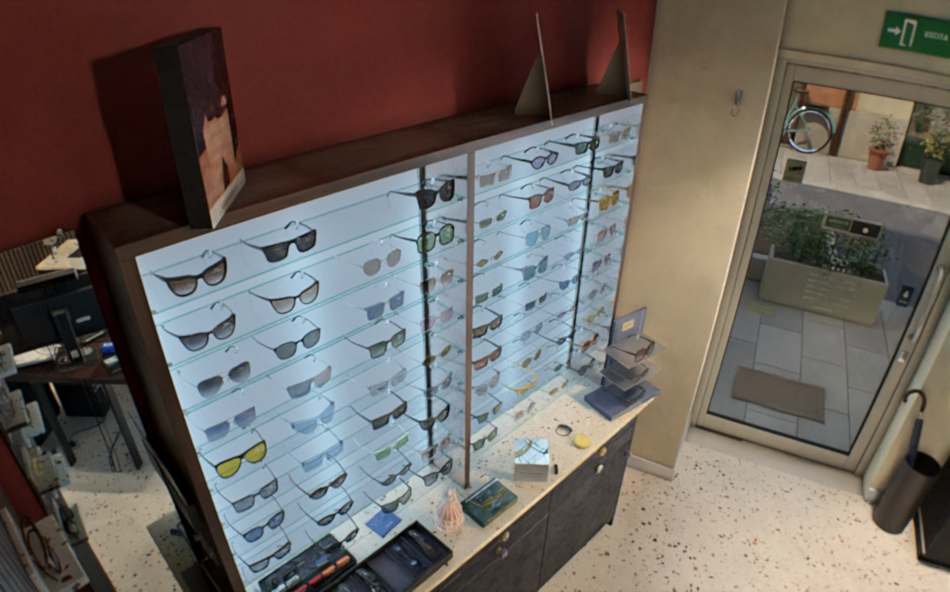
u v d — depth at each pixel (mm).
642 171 2714
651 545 3062
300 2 1341
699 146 2539
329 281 1672
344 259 1681
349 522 2118
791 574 2868
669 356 3083
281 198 1245
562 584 2876
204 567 1714
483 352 2342
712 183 2583
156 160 1252
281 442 1769
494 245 2137
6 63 984
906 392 2842
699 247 2744
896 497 2943
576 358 2837
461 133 1645
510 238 2188
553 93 2095
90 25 1060
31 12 980
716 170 2550
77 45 1058
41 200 1115
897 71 2296
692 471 3505
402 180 1721
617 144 2258
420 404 2183
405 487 2262
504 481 2290
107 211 1185
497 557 2271
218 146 1136
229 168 1203
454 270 1808
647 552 3025
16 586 649
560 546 2729
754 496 3323
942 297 2763
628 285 3013
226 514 1718
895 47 2263
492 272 2188
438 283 1893
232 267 1441
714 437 3748
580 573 2928
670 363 3098
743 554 2990
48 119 1071
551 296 2545
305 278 1610
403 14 1550
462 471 2210
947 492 2762
